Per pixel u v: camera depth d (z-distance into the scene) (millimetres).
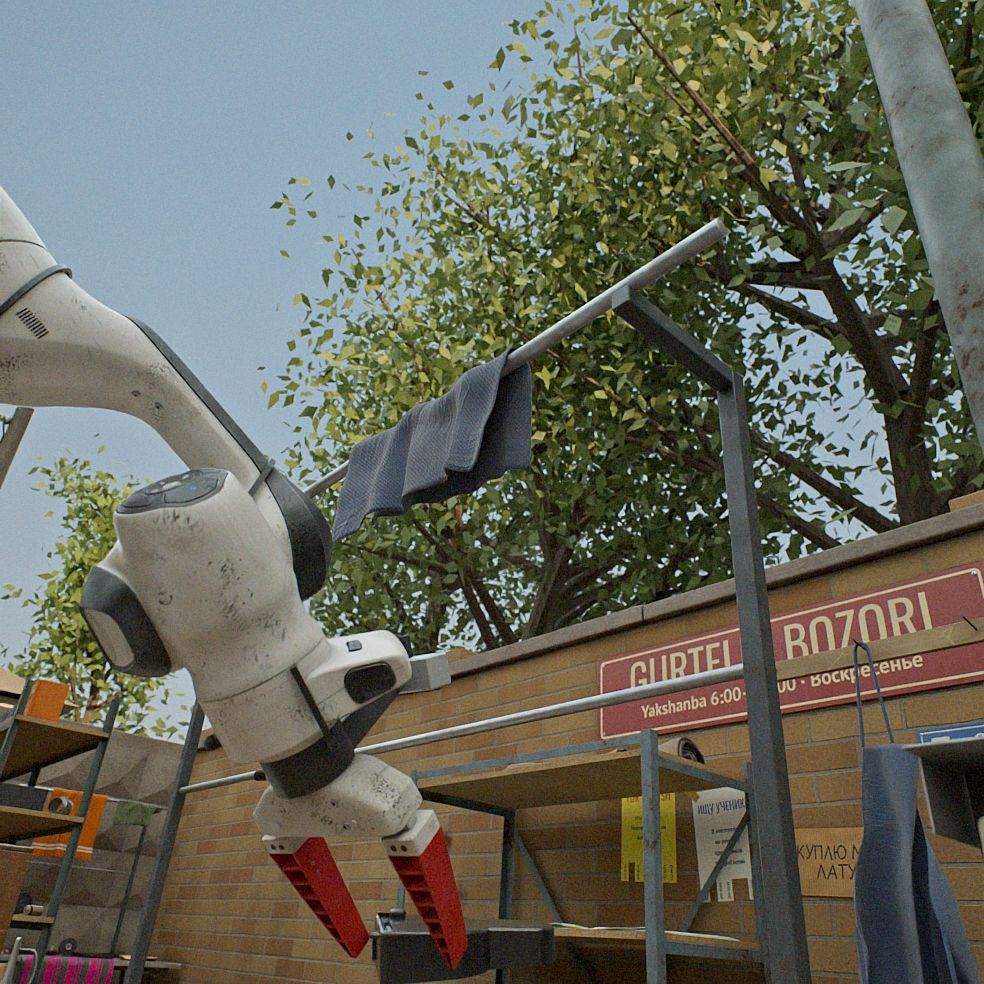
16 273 533
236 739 492
